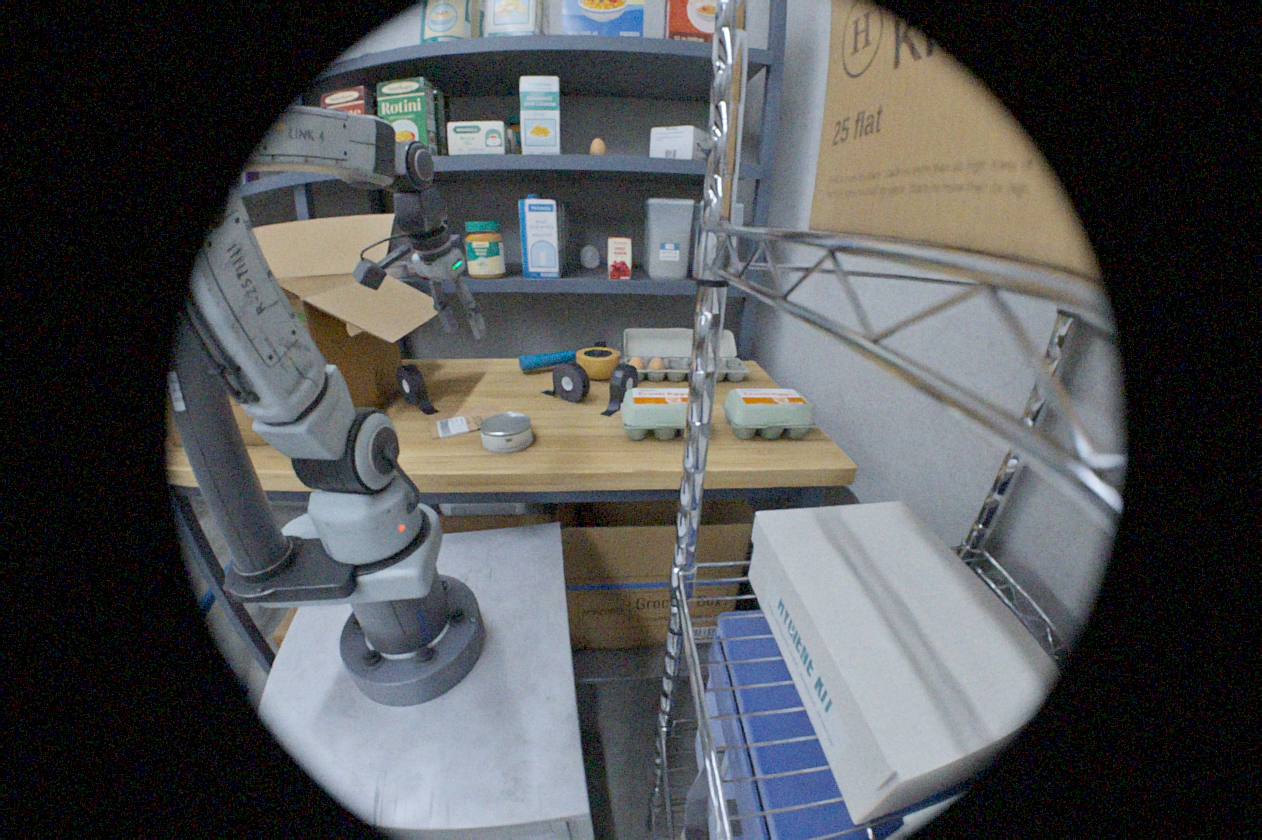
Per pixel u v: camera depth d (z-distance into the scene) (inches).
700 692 13.50
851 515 16.67
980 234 5.37
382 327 25.98
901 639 11.39
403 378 32.76
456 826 12.89
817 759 13.15
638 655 40.70
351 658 16.93
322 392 11.73
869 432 31.70
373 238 34.16
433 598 17.73
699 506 16.96
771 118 37.03
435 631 18.07
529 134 36.79
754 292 8.24
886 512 16.87
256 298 9.23
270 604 14.14
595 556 35.16
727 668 17.53
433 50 31.42
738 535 35.14
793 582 13.44
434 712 16.87
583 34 32.96
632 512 48.72
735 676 16.27
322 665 18.08
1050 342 15.34
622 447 28.58
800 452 28.81
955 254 3.25
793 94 41.86
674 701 23.37
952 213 5.89
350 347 28.65
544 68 38.41
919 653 10.94
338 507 14.02
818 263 5.75
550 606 22.59
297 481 24.48
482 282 41.26
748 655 16.98
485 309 59.89
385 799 13.25
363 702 16.80
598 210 55.20
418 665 16.98
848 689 10.15
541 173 44.43
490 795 14.12
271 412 10.61
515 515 51.97
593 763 39.11
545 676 18.91
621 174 44.69
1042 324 17.05
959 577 13.53
